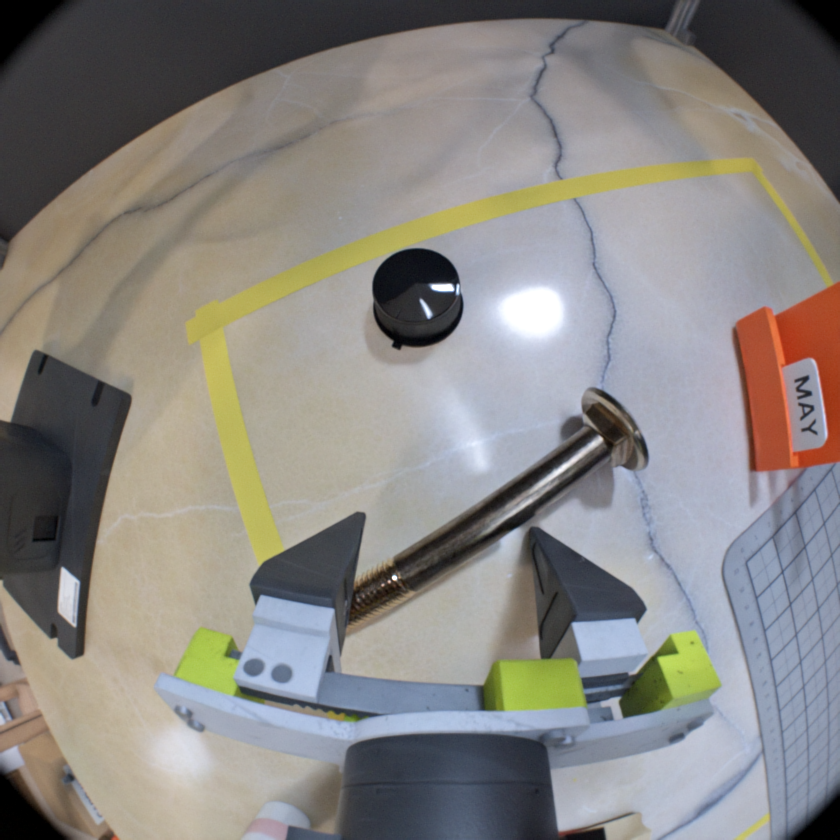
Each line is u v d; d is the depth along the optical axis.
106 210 0.214
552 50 0.237
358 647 0.156
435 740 0.064
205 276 0.194
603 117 0.215
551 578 0.124
